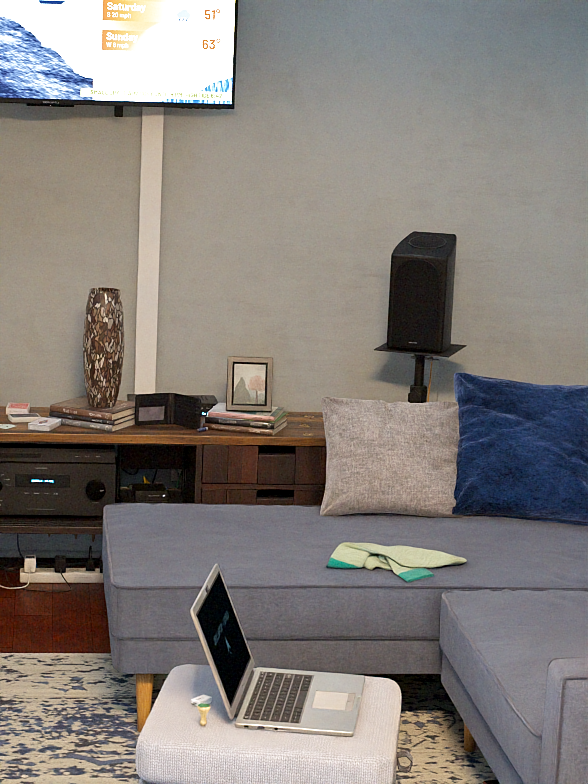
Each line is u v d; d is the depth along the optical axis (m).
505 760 4.025
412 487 5.260
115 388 5.829
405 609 4.684
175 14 5.850
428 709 4.978
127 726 4.770
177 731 3.611
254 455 5.805
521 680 4.053
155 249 6.085
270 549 4.924
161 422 5.902
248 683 3.840
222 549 4.907
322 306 6.203
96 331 5.773
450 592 4.668
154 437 5.752
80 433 5.728
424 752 4.685
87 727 4.751
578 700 3.592
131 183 6.055
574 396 5.428
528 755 3.781
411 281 5.825
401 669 4.726
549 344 6.318
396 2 6.049
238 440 5.785
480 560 4.910
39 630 5.490
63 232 6.059
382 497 5.256
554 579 4.773
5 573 6.007
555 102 6.169
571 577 4.801
